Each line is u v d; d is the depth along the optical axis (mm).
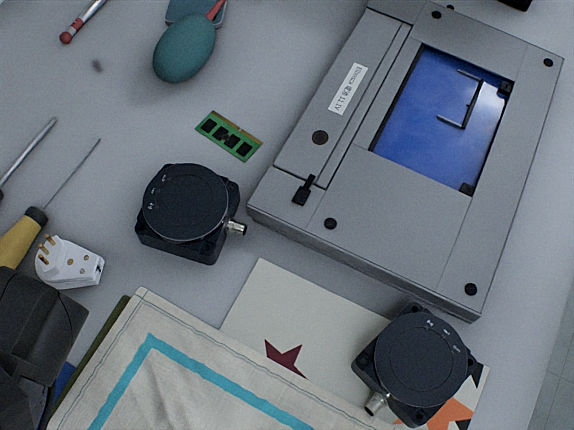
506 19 666
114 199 548
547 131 597
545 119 570
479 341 499
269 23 649
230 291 513
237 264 524
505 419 470
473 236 511
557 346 1305
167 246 511
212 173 517
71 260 498
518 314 510
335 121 559
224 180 527
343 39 641
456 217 519
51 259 482
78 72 613
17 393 256
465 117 574
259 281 515
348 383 479
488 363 491
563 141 593
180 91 604
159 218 497
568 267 531
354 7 664
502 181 536
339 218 515
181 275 518
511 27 661
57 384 472
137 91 603
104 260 522
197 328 495
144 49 628
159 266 521
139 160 567
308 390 473
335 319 502
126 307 502
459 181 547
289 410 465
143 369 478
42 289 302
